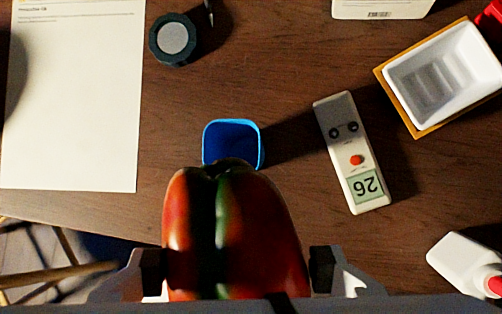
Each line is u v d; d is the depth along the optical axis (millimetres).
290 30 539
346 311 149
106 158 565
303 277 194
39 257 1372
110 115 569
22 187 582
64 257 1358
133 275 180
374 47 520
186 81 556
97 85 576
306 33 535
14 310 147
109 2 583
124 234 553
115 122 567
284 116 531
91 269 1210
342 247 507
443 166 496
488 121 492
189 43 536
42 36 596
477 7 504
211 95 549
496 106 491
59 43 590
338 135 498
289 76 534
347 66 523
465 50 474
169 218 196
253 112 538
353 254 504
